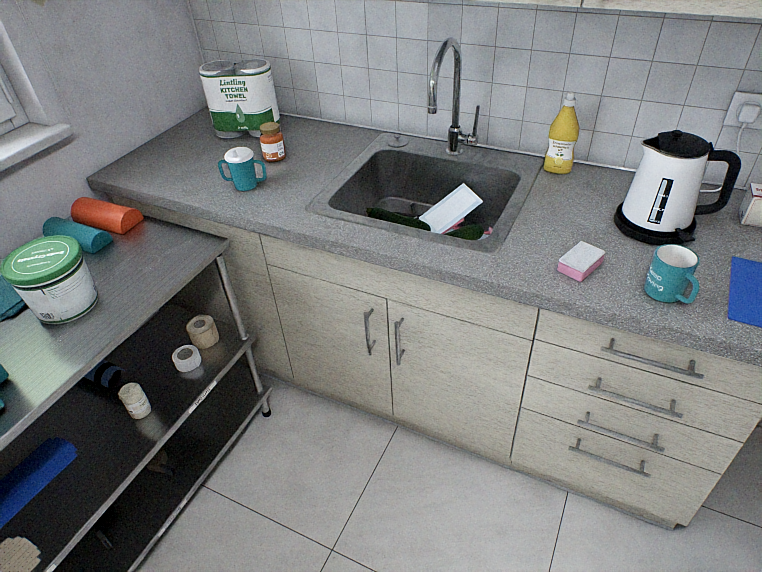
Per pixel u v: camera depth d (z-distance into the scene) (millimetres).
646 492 1464
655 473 1402
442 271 1247
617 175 1514
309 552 1626
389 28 1589
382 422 1963
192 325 1696
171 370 1651
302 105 1900
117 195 1655
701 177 1192
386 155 1721
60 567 1495
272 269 1601
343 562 1599
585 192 1457
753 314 1079
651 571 1535
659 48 1317
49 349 1214
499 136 1642
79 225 1513
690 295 1063
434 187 1715
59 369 1166
